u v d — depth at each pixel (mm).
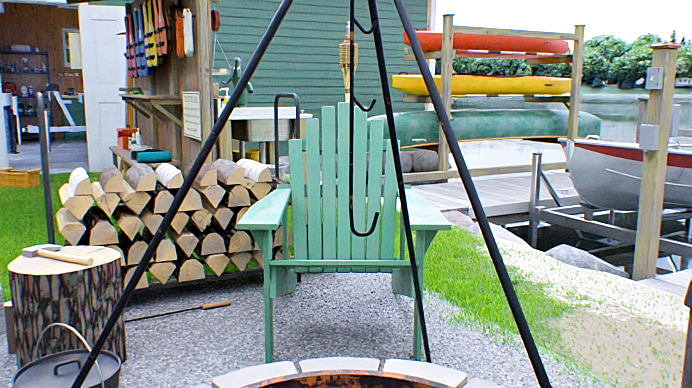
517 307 832
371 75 9062
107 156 7308
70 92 11609
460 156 887
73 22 12107
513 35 6935
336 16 8636
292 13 8308
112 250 2321
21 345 2096
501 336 2546
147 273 3346
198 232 3045
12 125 9387
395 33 9147
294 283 3086
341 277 3332
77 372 1846
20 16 11650
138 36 4781
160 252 2813
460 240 4121
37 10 11772
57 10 11938
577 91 7583
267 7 8119
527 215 5748
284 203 2502
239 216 2994
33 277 2021
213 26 4939
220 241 2970
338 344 2458
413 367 1754
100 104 7197
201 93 3682
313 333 2567
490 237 857
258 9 8070
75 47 7214
